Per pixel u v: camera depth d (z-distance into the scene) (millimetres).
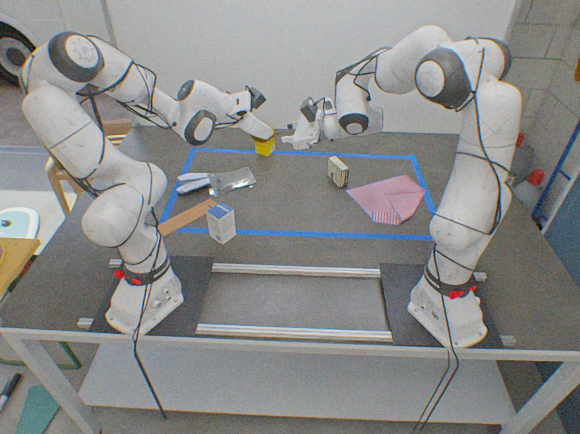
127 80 939
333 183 1619
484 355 1072
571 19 2253
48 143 803
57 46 758
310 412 1488
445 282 997
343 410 1494
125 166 888
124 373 1601
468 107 762
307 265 1264
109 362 1638
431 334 1038
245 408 1497
